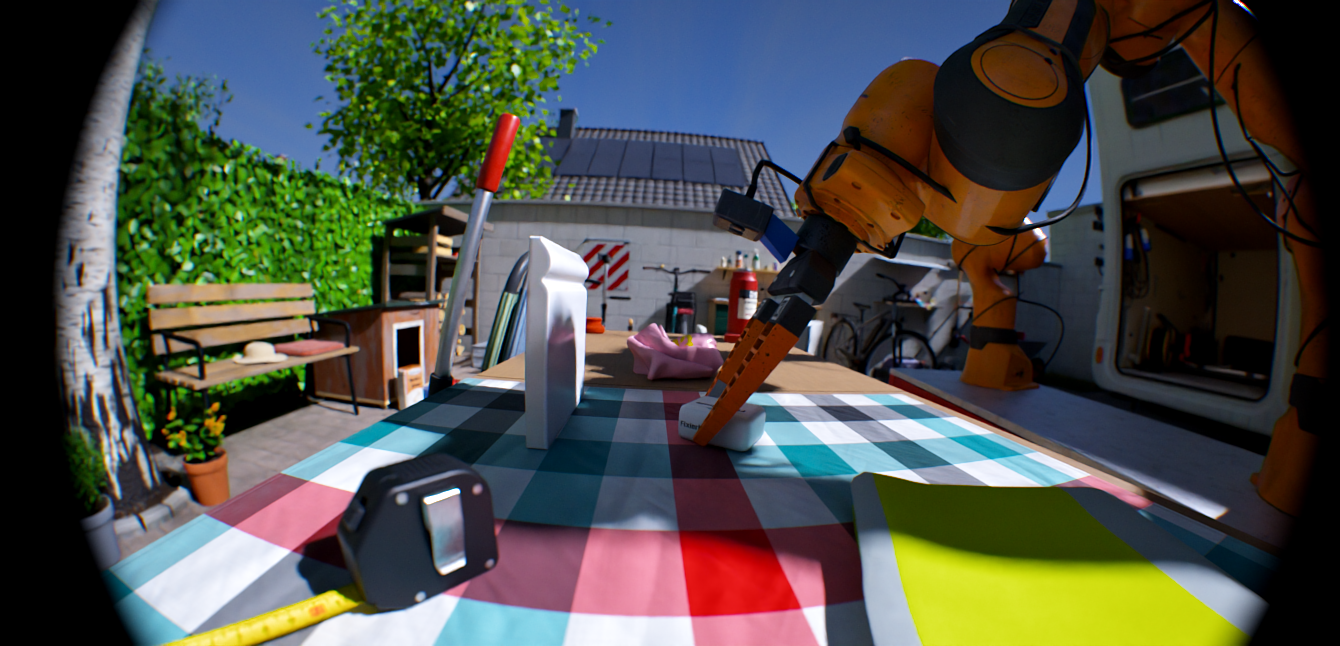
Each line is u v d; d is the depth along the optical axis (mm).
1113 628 77
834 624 124
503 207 4249
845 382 603
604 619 125
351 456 212
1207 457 283
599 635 116
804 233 310
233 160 1398
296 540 120
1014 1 263
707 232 4495
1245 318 1621
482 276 4291
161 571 63
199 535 92
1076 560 123
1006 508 180
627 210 4391
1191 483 236
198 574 74
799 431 360
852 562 164
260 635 63
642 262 4455
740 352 360
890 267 4741
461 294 408
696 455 295
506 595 129
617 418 370
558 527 183
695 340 599
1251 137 176
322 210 2302
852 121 301
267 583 90
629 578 151
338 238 2553
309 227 2220
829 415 416
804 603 138
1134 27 222
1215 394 1068
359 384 2281
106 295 535
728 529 195
